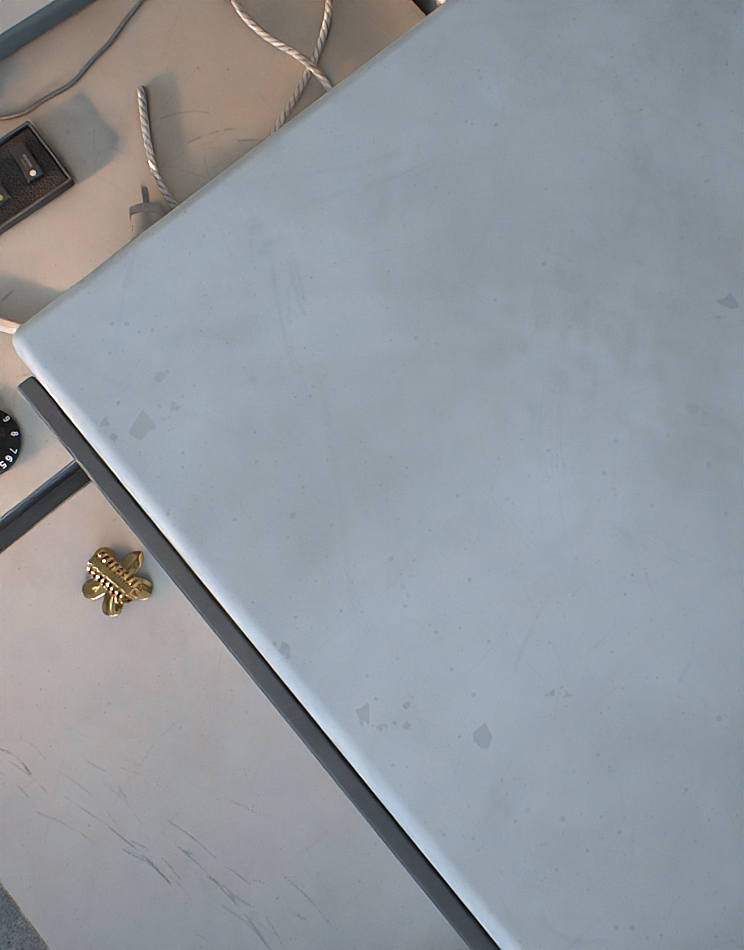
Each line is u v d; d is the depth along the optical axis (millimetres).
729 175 549
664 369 530
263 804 935
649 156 551
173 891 921
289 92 1061
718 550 513
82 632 962
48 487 997
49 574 972
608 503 517
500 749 496
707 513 516
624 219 544
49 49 1070
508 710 499
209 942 913
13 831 930
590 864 486
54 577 972
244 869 924
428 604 508
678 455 522
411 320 534
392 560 512
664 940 480
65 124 1055
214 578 511
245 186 548
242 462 521
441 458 521
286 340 532
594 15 566
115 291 537
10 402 1002
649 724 498
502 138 553
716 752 495
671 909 482
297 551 513
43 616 965
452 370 530
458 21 565
